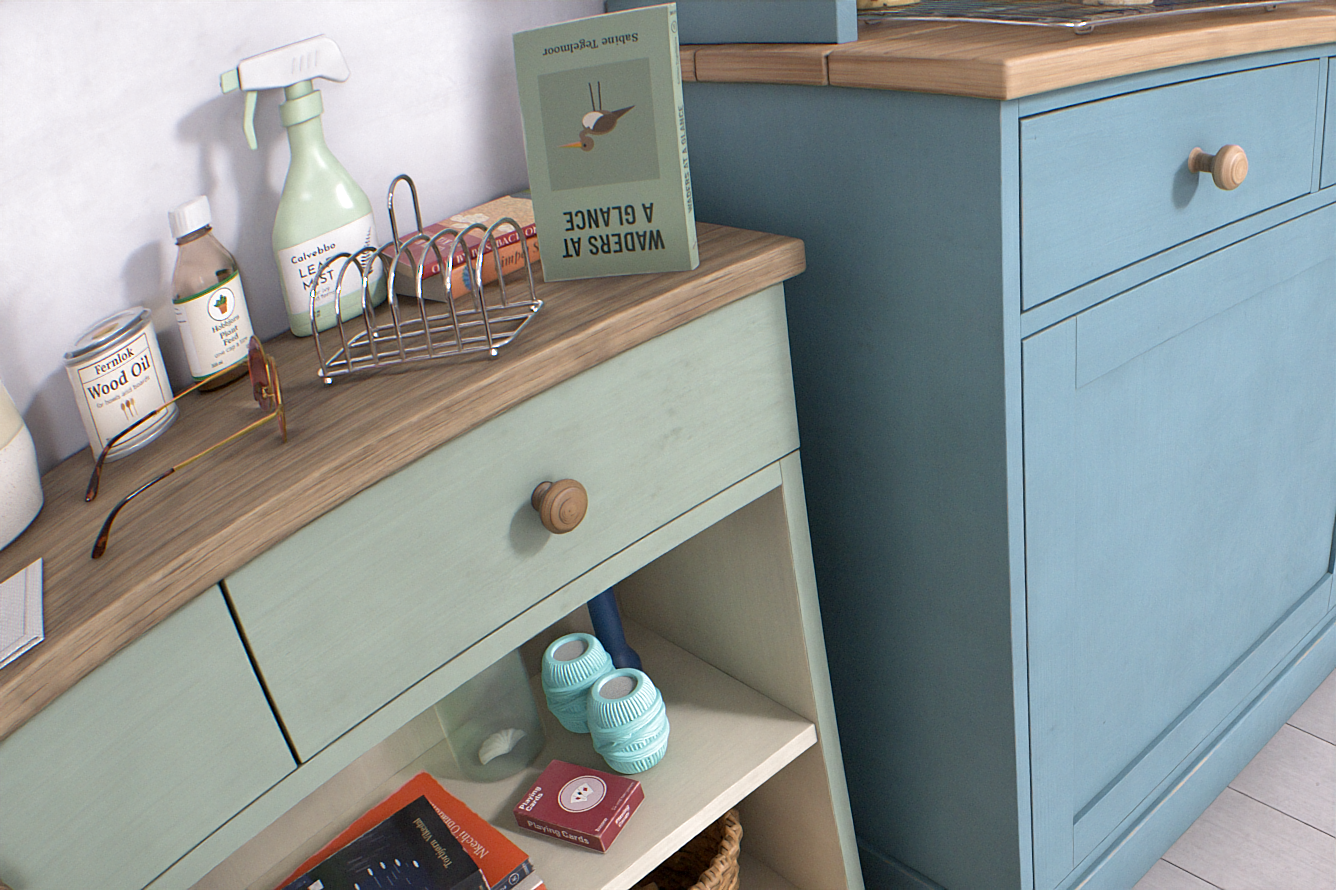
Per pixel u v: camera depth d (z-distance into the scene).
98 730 0.460
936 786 1.107
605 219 0.683
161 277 0.608
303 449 0.545
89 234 0.538
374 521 0.579
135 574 0.458
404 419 0.561
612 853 0.892
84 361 0.519
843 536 0.986
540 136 0.643
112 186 0.537
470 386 0.588
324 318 0.687
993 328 0.766
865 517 0.955
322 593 0.566
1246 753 1.452
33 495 0.510
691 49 0.760
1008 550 0.877
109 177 0.531
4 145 0.443
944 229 0.741
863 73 0.681
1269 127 0.921
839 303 0.837
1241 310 1.032
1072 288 0.803
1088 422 0.907
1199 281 0.937
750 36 0.744
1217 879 1.335
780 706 1.026
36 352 0.539
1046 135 0.705
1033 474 0.862
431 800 0.879
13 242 0.485
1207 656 1.277
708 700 1.031
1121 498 0.996
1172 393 0.993
